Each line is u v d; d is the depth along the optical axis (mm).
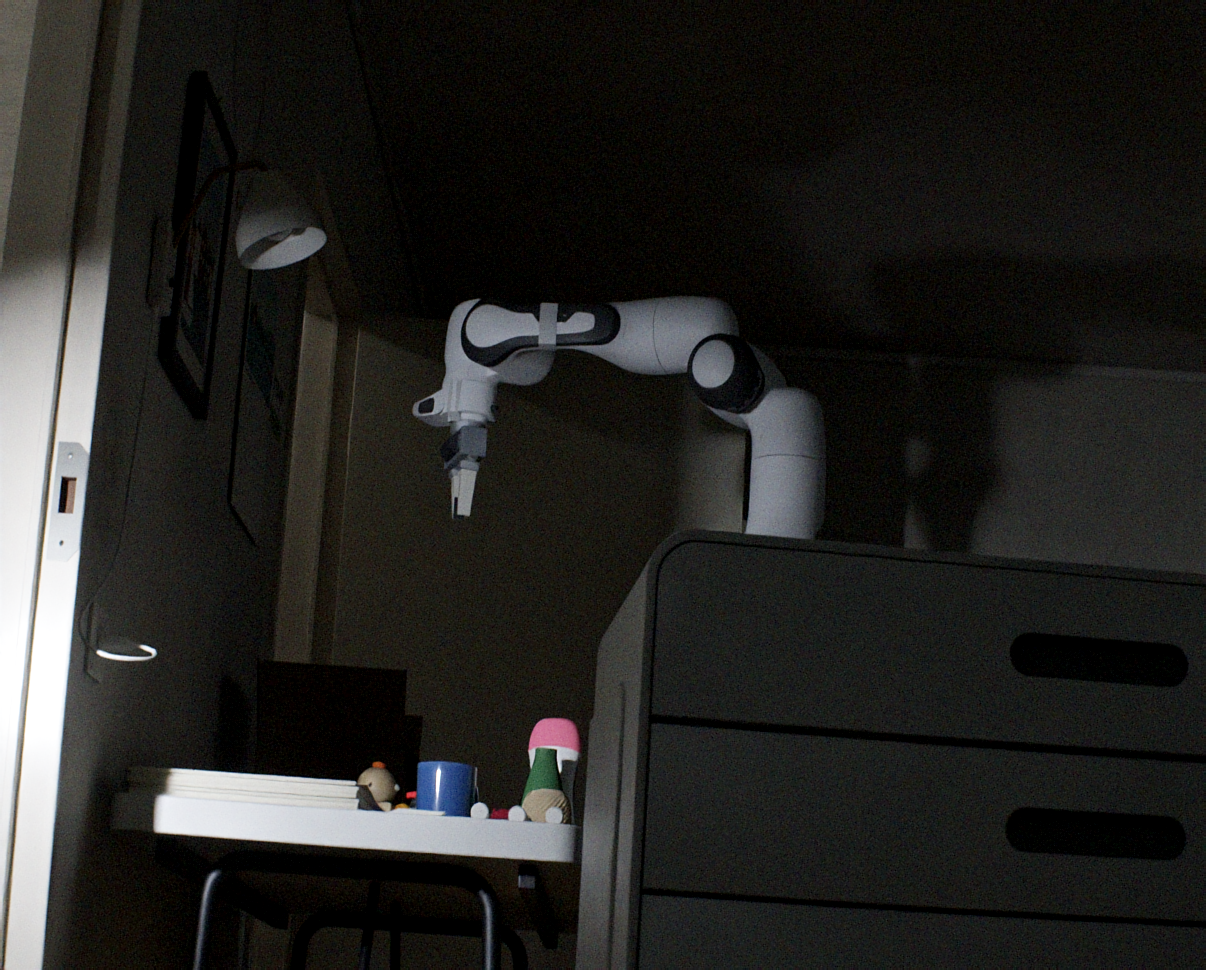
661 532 5326
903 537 6882
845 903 2030
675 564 2058
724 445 5375
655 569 2055
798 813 2023
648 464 5360
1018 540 6878
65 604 2792
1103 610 2094
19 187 2918
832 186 5801
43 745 2754
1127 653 2102
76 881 2909
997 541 6878
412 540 5305
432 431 5362
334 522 5359
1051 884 2035
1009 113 5308
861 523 6892
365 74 5252
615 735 2155
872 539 6881
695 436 5377
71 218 2882
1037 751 2079
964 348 6920
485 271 6552
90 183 2912
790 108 5371
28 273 2892
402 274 6320
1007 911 2028
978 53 5022
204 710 3749
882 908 2033
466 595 5281
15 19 3211
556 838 2966
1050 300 6475
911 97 5265
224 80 3625
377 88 5368
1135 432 6949
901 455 6937
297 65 4332
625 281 6560
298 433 5413
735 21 4960
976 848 2034
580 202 6013
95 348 2863
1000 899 2027
